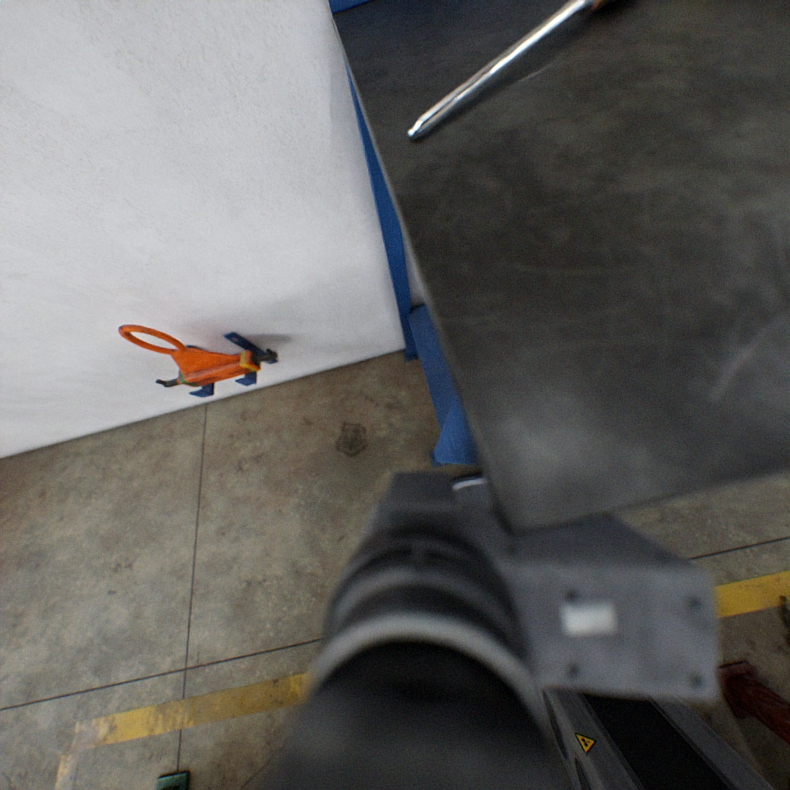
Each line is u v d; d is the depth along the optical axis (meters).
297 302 0.663
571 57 0.172
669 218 0.114
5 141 0.299
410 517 0.086
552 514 0.080
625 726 0.275
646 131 0.136
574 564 0.081
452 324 0.110
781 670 0.606
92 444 1.115
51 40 0.247
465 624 0.054
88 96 0.283
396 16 0.239
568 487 0.082
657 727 0.270
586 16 0.189
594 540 0.094
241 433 1.032
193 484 0.983
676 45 0.160
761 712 0.547
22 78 0.263
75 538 0.971
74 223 0.390
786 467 0.076
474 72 0.183
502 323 0.107
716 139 0.127
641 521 0.746
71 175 0.339
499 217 0.129
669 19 0.172
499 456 0.088
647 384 0.090
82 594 0.894
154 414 1.104
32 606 0.903
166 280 0.516
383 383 1.023
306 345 0.868
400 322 0.830
